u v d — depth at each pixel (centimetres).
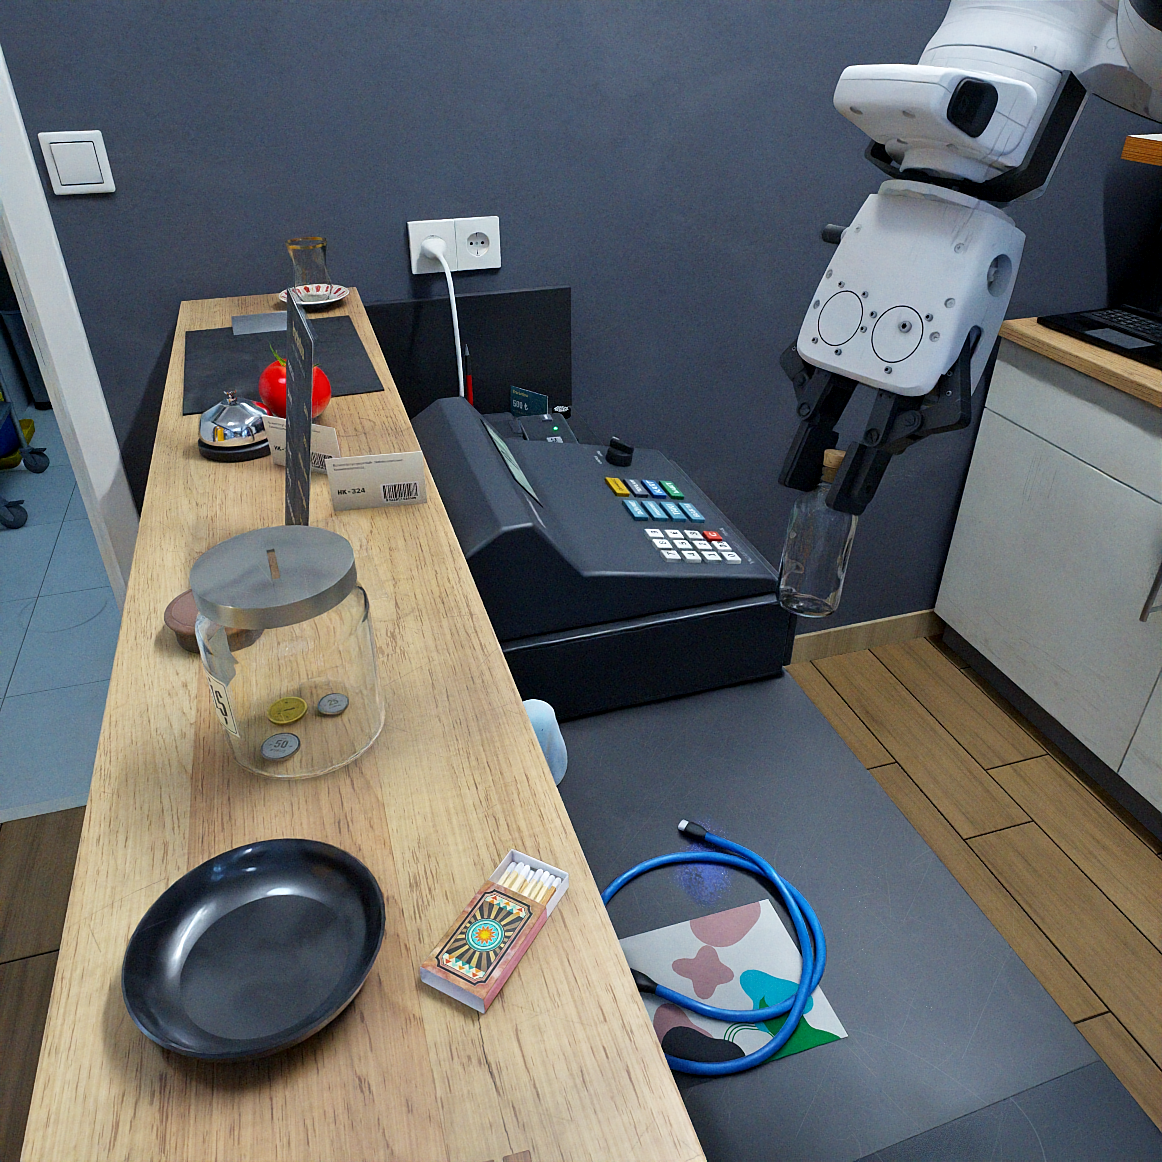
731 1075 64.7
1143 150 171.8
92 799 54.6
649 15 144.1
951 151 47.4
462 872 49.9
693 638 95.2
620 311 168.0
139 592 73.5
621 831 83.6
